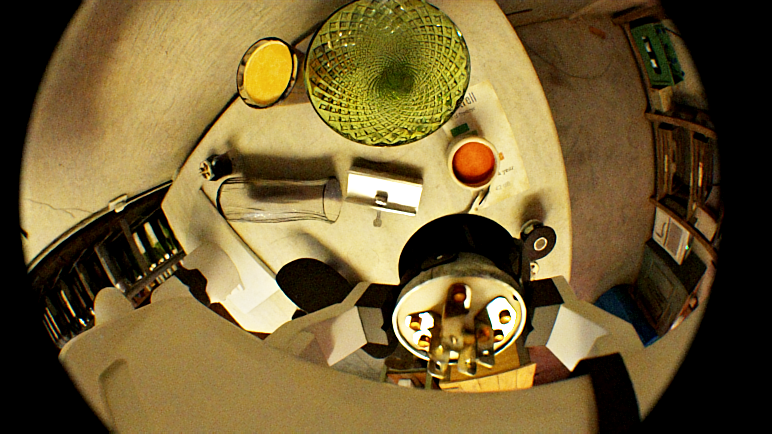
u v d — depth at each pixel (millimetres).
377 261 362
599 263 1005
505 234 74
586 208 937
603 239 947
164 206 523
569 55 670
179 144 481
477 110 242
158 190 614
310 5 282
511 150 247
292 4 257
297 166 333
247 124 329
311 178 335
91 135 138
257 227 408
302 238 385
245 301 523
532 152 239
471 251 68
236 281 467
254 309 554
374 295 70
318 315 61
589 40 563
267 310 530
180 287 325
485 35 200
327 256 386
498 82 221
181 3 115
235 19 218
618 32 399
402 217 321
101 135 167
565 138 860
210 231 445
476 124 249
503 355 979
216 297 405
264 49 171
